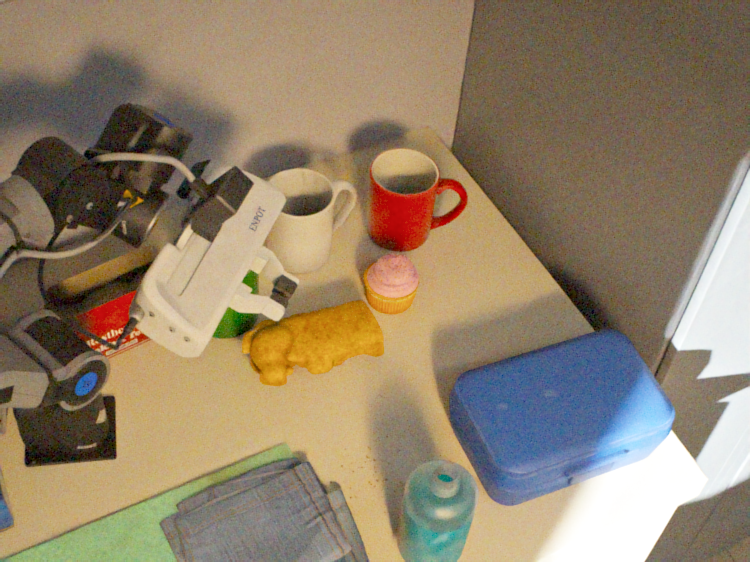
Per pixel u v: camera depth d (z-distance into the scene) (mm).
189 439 1130
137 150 887
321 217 1177
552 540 1091
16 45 1010
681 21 950
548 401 1085
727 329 1193
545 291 1257
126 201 908
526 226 1355
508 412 1076
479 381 1093
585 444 1063
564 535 1094
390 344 1205
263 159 1303
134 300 911
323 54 1210
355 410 1158
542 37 1155
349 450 1133
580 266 1279
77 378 993
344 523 1073
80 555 1052
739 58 904
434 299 1241
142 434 1130
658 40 989
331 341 1142
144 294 891
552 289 1259
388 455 1132
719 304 1129
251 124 1247
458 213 1255
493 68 1271
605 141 1133
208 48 1127
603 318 1279
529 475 1050
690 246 1075
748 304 1166
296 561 1033
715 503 1736
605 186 1167
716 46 923
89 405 1054
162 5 1054
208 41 1119
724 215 1016
